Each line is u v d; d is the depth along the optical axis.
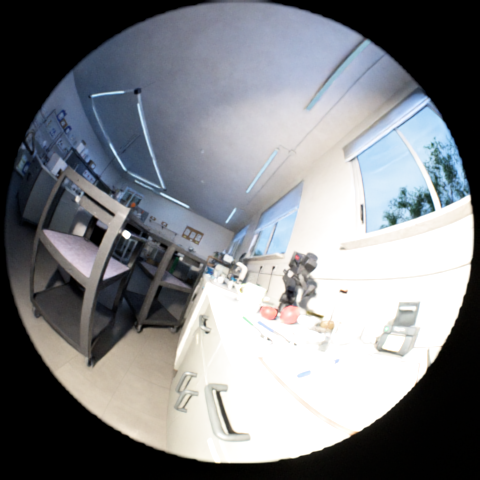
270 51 0.614
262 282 1.855
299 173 2.304
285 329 0.365
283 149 1.992
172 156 3.186
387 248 0.513
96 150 3.299
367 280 0.572
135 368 0.518
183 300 3.023
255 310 0.491
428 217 0.220
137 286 2.232
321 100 1.004
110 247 0.450
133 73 0.881
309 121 1.359
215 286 0.923
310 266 0.530
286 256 1.618
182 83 1.253
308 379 0.092
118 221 0.476
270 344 0.212
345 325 0.348
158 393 0.395
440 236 0.163
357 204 0.916
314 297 0.916
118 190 2.710
